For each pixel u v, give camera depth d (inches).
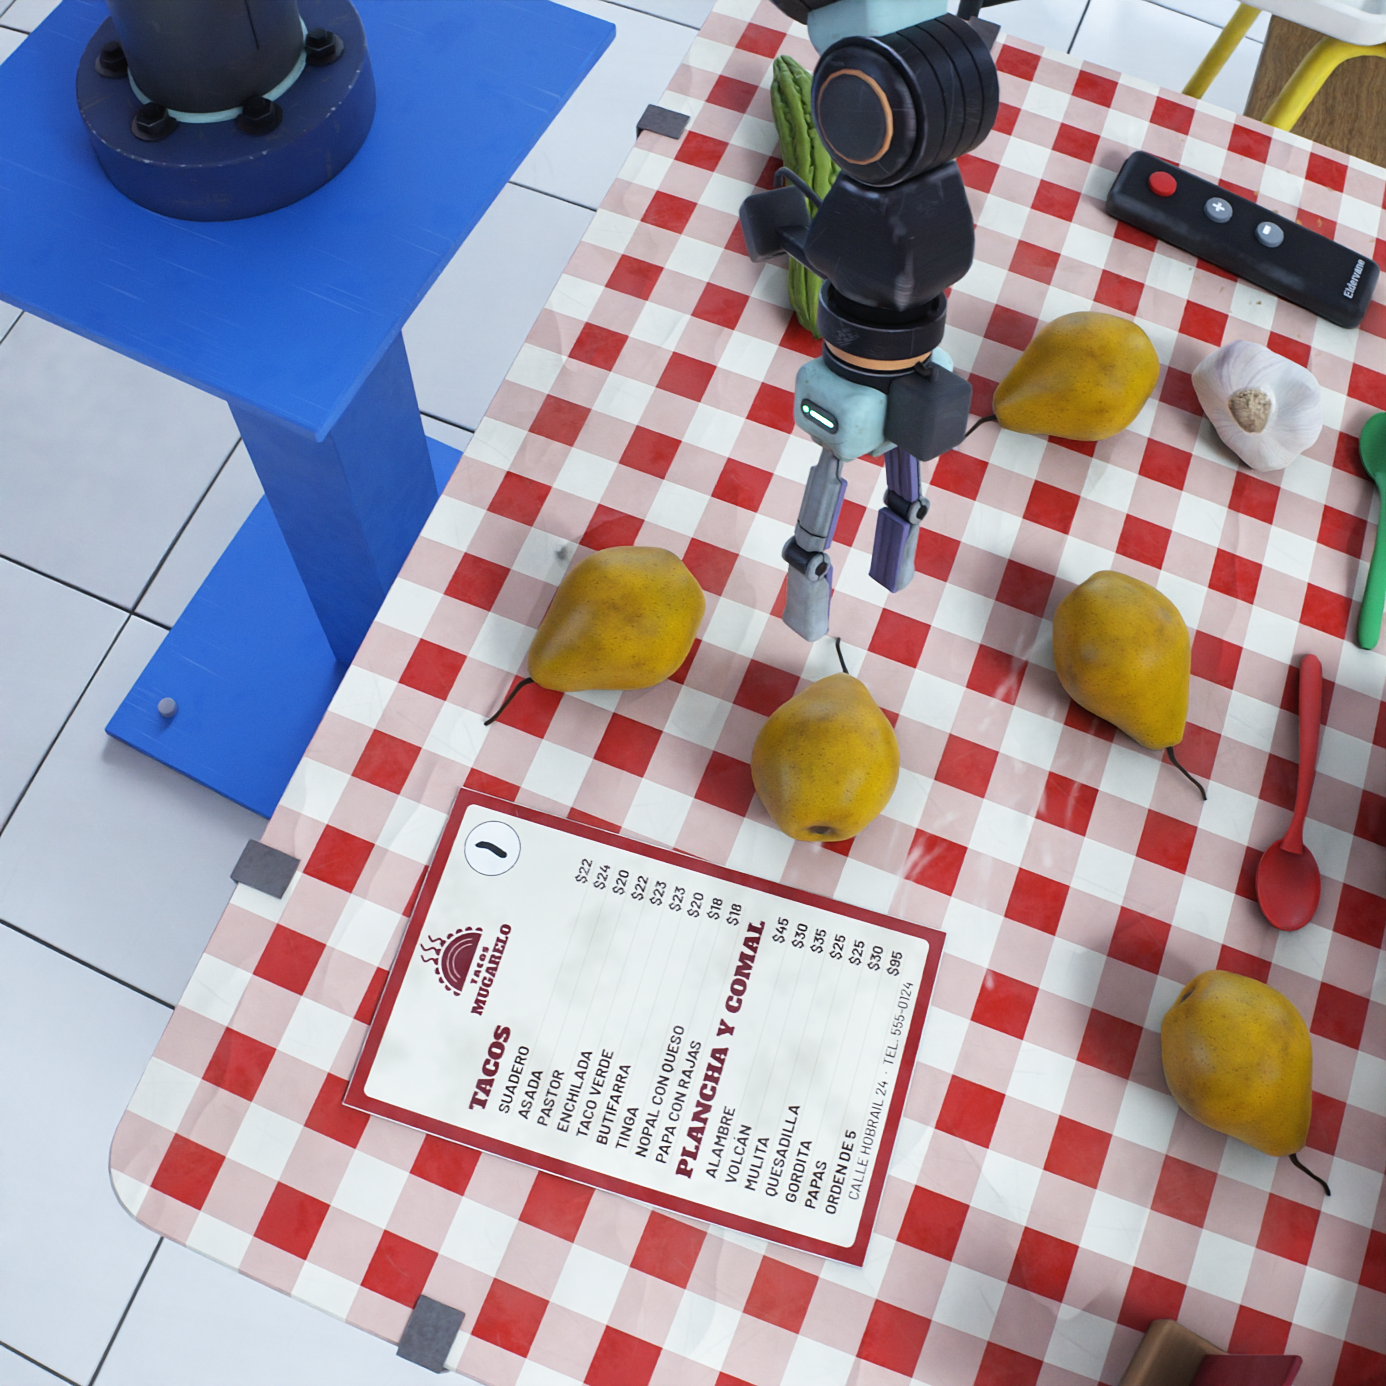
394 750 26.68
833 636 27.87
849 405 20.22
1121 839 26.48
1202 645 28.08
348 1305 22.92
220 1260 23.11
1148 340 28.34
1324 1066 24.93
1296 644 28.16
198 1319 49.18
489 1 34.70
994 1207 23.87
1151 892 26.10
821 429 20.87
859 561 28.52
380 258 31.43
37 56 33.74
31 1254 49.73
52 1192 50.63
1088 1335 23.09
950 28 17.53
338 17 31.94
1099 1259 23.57
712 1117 24.27
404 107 33.21
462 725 26.91
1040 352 28.34
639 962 25.26
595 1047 24.66
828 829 24.75
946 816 26.54
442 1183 23.74
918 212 18.51
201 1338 48.93
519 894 25.65
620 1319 23.00
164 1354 48.65
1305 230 31.47
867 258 18.97
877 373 20.18
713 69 33.55
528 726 26.95
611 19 73.89
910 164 17.65
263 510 61.14
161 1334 48.91
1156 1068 24.86
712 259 31.29
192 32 28.40
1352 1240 23.75
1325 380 30.71
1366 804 26.89
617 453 29.29
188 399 63.89
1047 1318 23.18
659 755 26.82
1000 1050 24.91
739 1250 23.49
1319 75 36.44
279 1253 23.19
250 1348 48.89
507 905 25.57
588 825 26.20
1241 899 26.09
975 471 29.42
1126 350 27.91
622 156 70.13
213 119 30.53
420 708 27.02
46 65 33.62
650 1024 24.84
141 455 62.70
